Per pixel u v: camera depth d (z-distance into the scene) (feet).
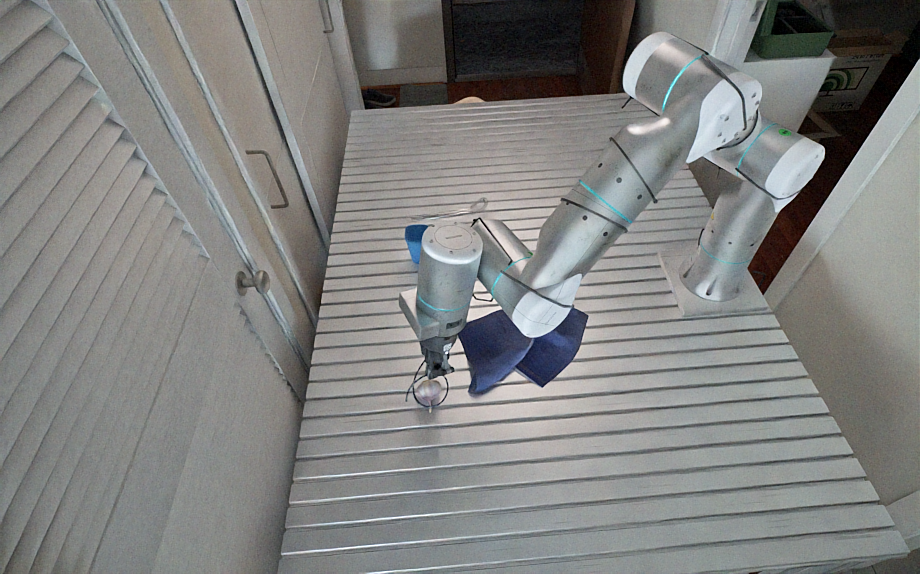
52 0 1.925
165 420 2.441
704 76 2.193
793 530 2.985
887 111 3.843
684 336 3.945
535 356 3.804
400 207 4.992
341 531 3.046
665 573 2.857
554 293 2.472
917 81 3.579
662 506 3.091
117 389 2.174
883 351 4.097
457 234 2.600
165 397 2.455
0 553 1.586
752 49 6.806
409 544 3.025
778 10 7.158
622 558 2.912
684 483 3.177
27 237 1.787
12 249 1.734
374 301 4.239
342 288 4.309
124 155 2.314
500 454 3.329
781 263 7.662
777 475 3.194
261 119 4.279
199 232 2.888
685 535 2.982
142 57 2.391
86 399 2.015
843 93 10.034
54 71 1.967
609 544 2.961
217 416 2.965
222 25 3.659
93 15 2.144
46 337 1.849
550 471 3.248
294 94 4.878
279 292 3.922
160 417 2.404
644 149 2.244
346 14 10.262
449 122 5.952
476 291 4.248
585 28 10.420
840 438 3.340
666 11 7.625
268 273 3.728
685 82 2.236
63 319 1.919
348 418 3.525
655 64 2.330
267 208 3.801
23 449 1.699
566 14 13.799
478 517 3.078
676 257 4.368
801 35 6.409
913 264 3.767
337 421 3.512
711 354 3.786
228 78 3.695
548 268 2.459
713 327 3.945
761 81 6.808
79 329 2.002
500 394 3.615
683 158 2.283
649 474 3.258
